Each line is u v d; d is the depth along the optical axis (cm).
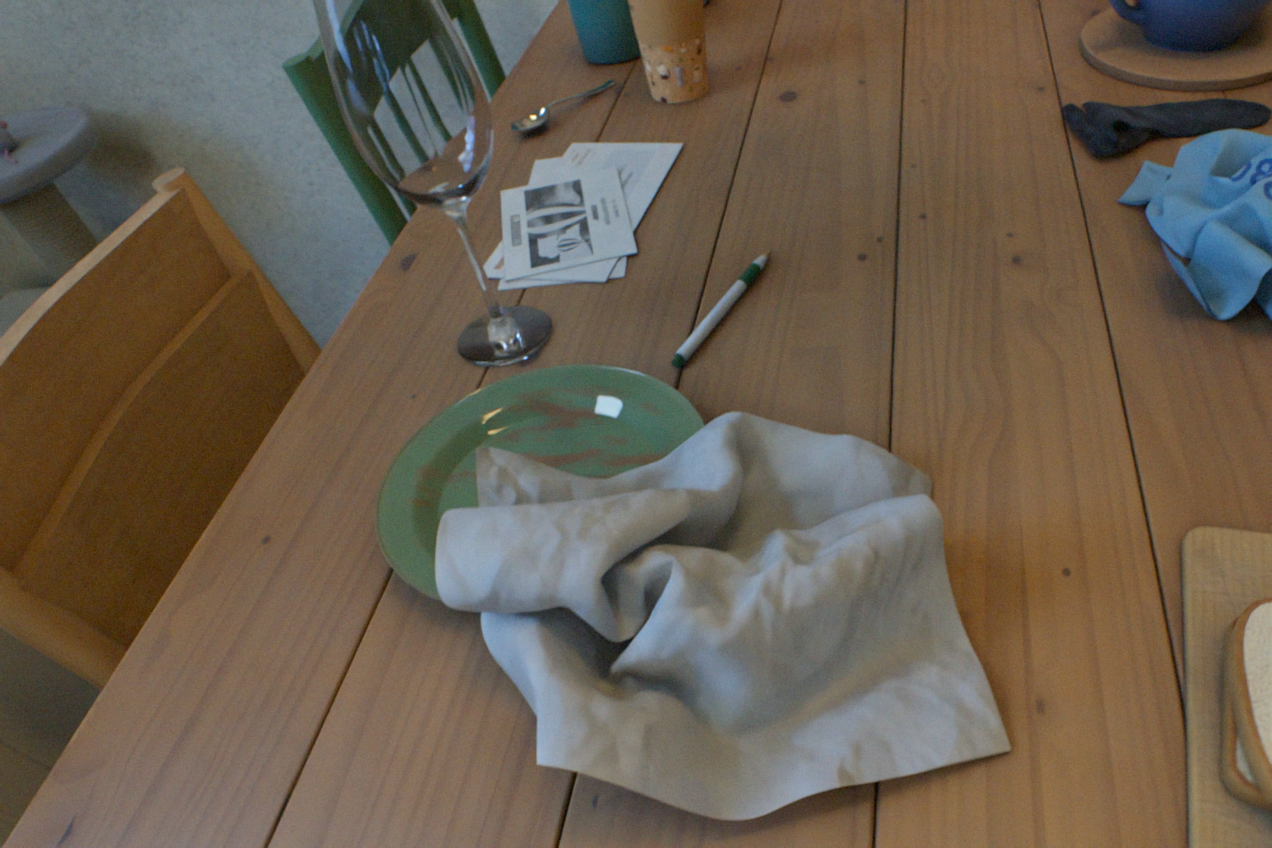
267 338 70.4
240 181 148.4
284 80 133.4
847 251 64.2
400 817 39.8
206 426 65.4
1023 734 39.4
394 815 39.8
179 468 63.0
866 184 69.9
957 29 87.0
